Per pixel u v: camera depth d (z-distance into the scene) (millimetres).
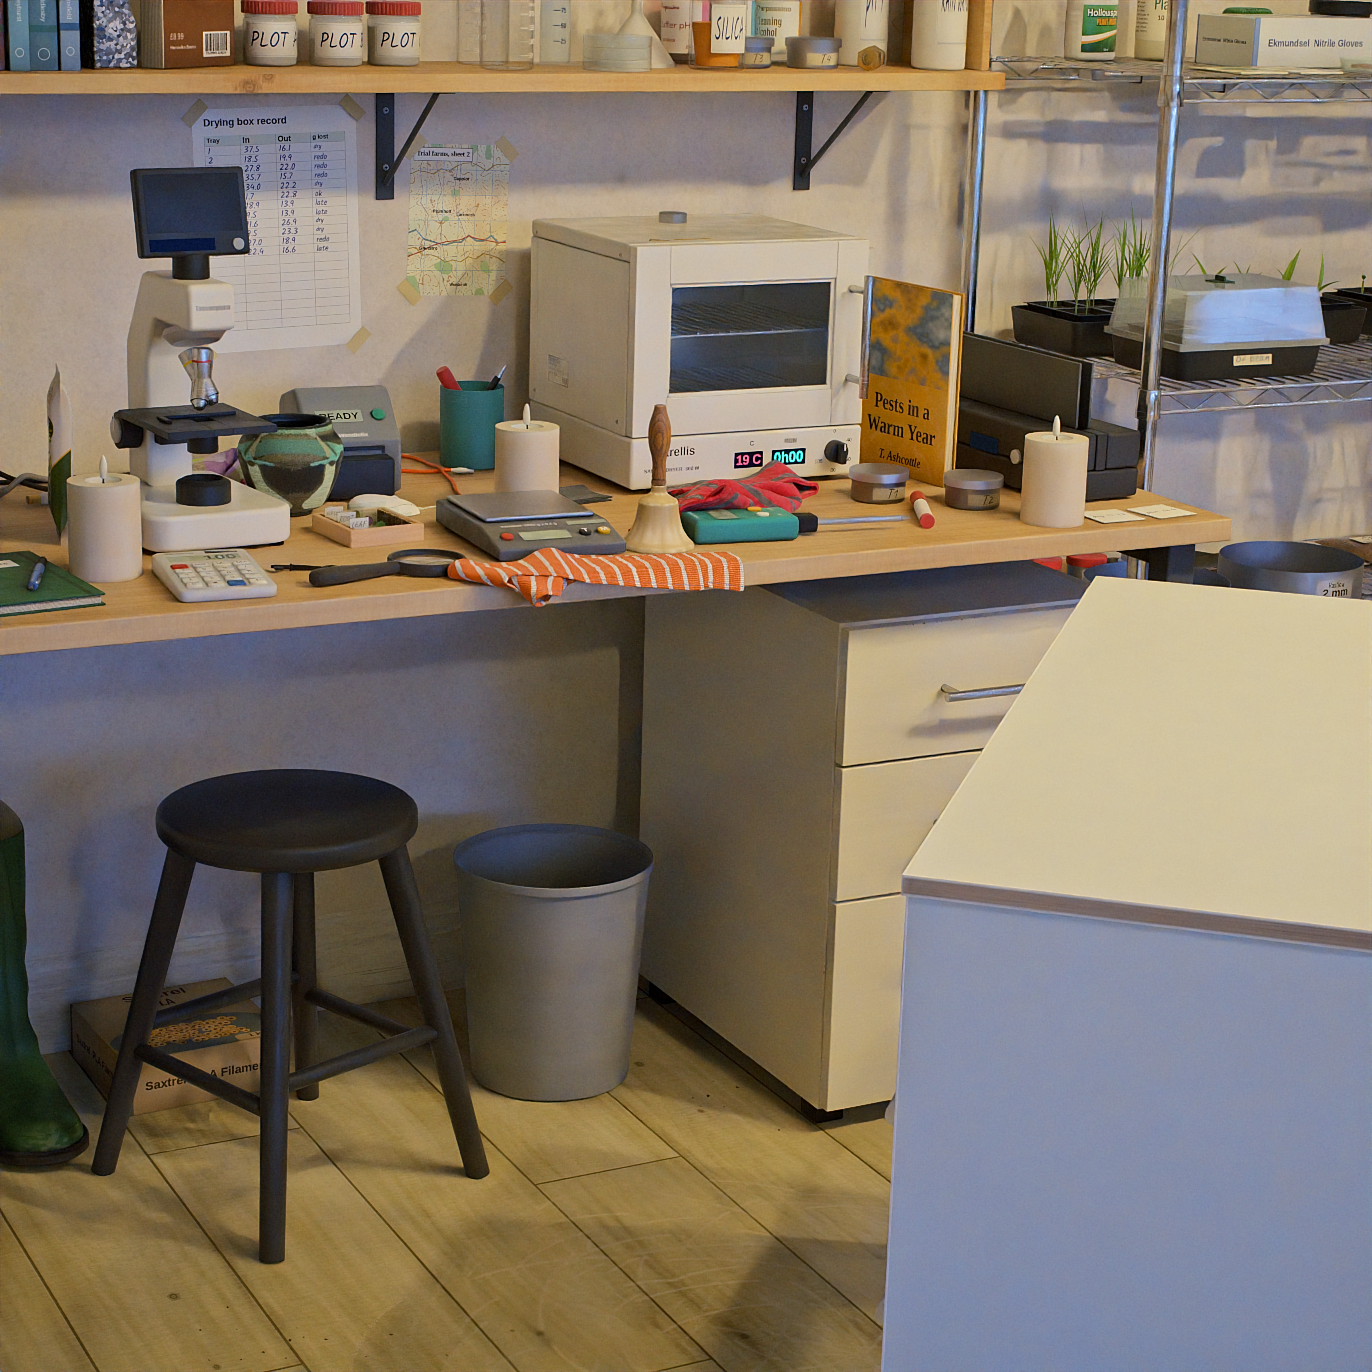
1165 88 3456
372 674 3683
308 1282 3018
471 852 3560
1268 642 2690
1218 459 4238
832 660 3277
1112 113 3994
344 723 3682
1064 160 3977
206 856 3037
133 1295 2979
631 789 3909
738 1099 3513
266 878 3043
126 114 3350
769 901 3476
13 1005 3350
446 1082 3238
